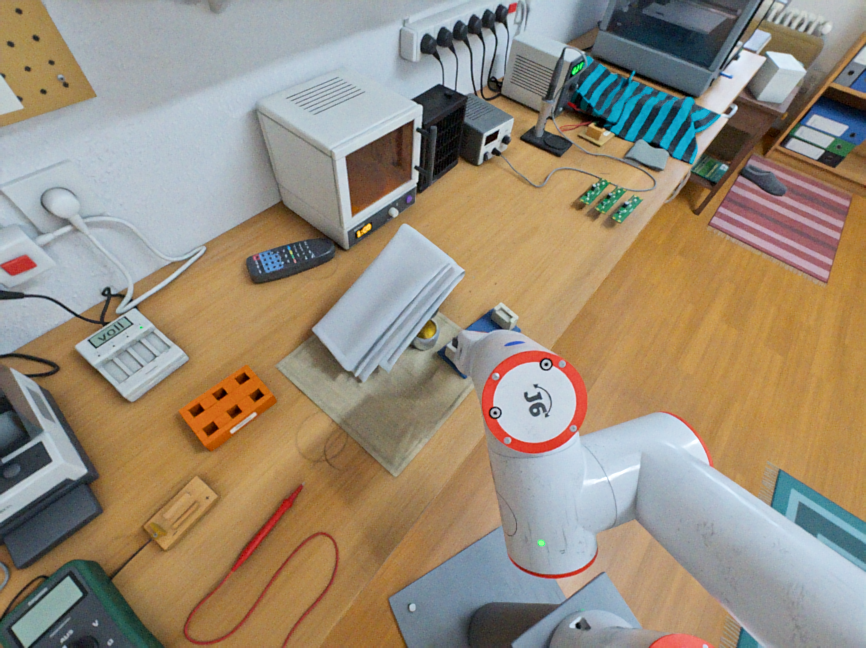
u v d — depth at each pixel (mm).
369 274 638
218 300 714
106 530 504
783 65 1675
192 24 571
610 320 1733
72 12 473
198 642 449
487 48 1154
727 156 2255
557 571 320
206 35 592
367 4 771
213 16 586
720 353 1682
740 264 2005
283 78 724
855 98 2403
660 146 1099
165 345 638
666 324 1746
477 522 1238
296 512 533
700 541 281
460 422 623
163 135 624
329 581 493
